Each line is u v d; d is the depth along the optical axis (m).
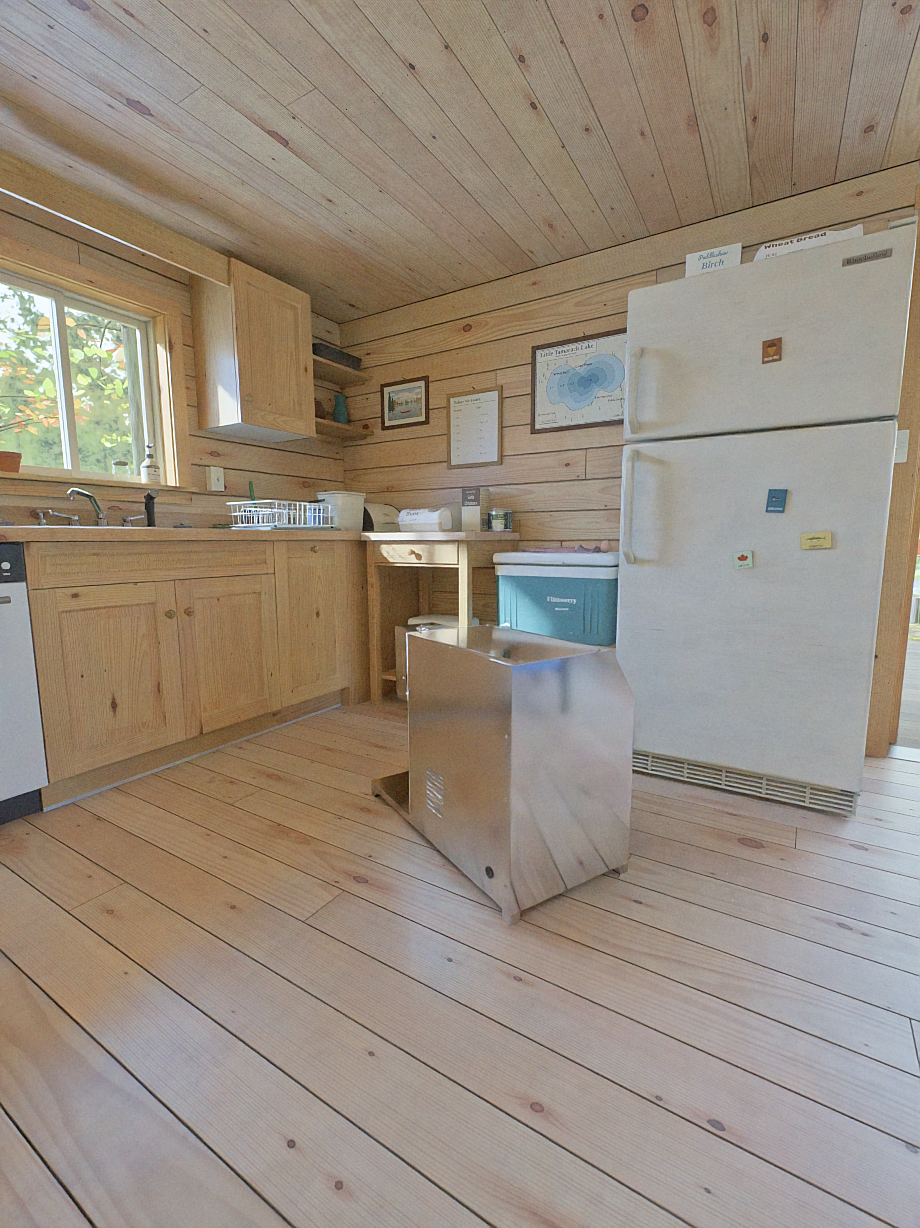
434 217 2.298
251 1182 0.757
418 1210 0.725
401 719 2.697
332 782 2.002
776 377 1.652
